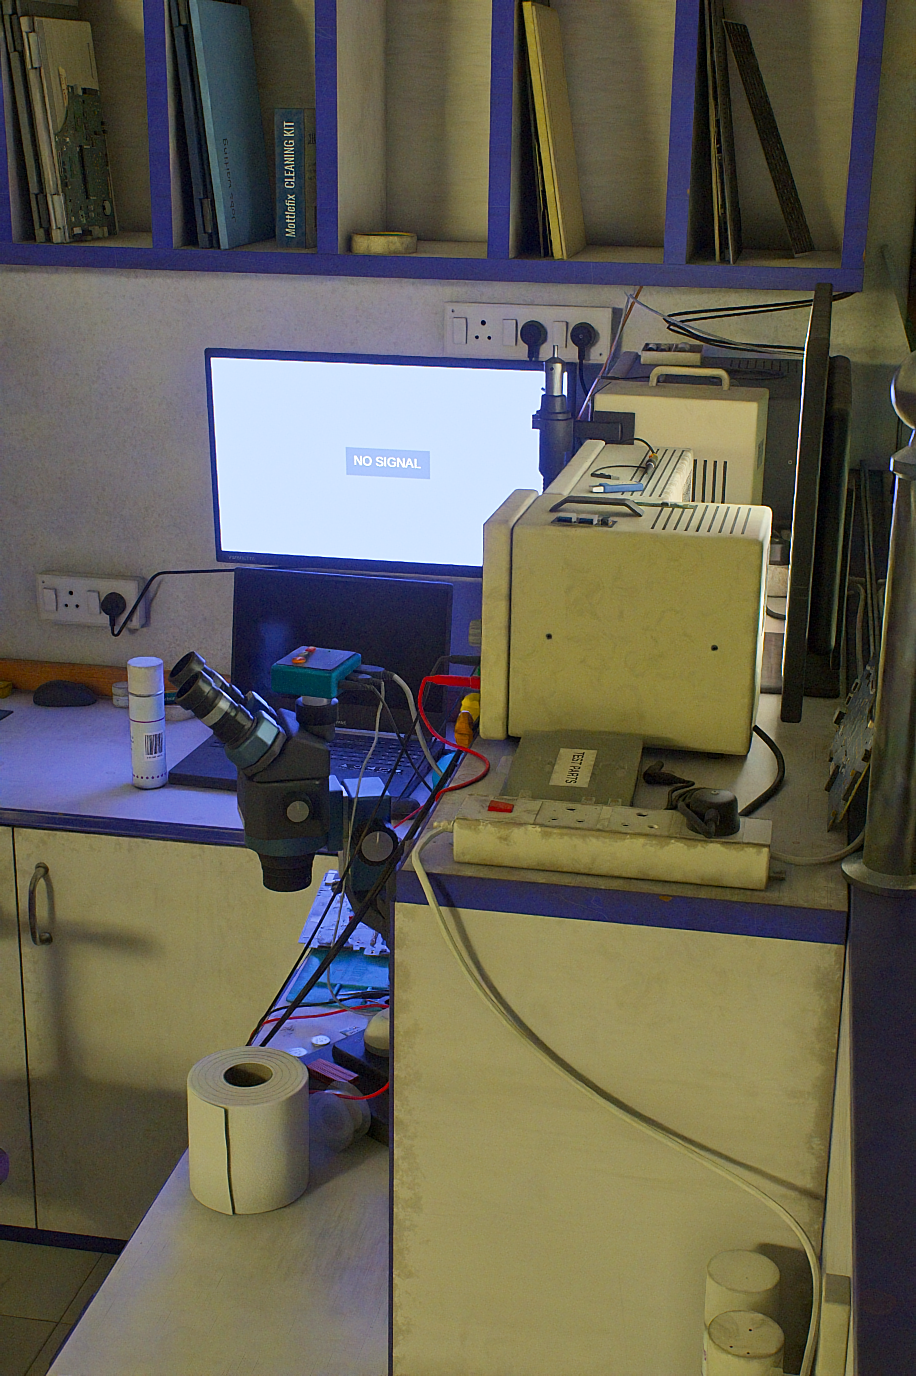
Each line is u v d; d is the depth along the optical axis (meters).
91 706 3.105
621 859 1.321
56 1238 2.932
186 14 2.533
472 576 2.916
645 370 2.539
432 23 2.737
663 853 1.313
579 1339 1.422
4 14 2.579
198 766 2.774
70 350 3.006
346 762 2.799
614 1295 1.405
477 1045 1.364
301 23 2.774
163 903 2.658
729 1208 1.363
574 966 1.330
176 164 2.608
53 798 2.699
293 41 2.784
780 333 2.780
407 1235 1.425
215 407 2.891
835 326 2.761
